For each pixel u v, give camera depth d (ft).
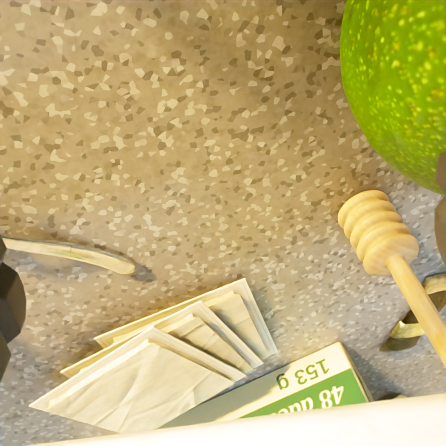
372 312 0.892
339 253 0.752
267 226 0.674
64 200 0.564
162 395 0.781
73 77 0.470
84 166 0.540
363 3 0.336
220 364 0.779
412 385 1.156
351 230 0.671
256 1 0.463
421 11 0.289
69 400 0.726
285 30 0.490
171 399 0.797
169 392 0.780
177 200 0.604
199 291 0.733
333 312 0.860
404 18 0.299
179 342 0.711
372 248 0.625
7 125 0.487
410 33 0.297
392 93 0.322
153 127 0.528
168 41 0.469
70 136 0.511
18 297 0.279
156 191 0.587
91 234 0.608
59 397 0.730
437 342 0.558
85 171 0.544
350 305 0.858
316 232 0.707
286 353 0.917
